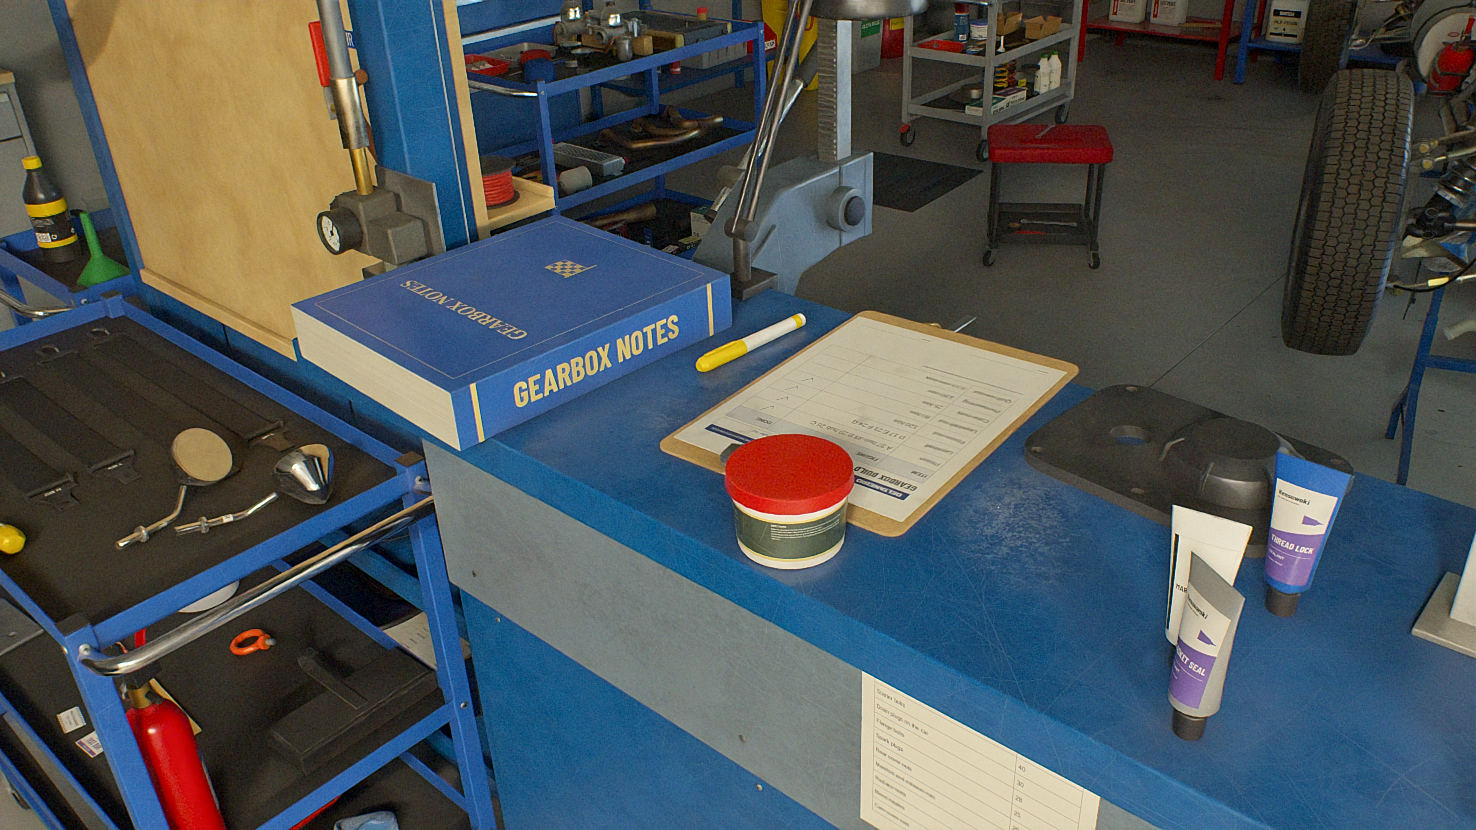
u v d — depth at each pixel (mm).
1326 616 759
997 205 4251
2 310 3875
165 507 1591
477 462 1027
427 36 1209
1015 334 3867
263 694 1854
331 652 1935
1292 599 752
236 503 1593
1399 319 3858
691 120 4136
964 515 873
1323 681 708
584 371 1049
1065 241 4252
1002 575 809
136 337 2071
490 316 1079
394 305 1109
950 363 1075
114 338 2071
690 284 1127
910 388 1037
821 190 1483
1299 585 741
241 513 1556
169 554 1495
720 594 862
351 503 1538
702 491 914
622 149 4103
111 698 1363
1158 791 656
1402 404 3104
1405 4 4223
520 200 1495
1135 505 865
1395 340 3729
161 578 1452
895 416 995
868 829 1060
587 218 4416
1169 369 3617
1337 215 2257
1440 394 3422
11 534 1497
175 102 1837
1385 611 762
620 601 1193
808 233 1490
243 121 1710
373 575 2034
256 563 1458
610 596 1202
